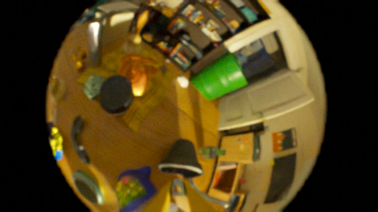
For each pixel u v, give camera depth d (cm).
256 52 236.1
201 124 35.6
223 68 98.8
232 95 183.9
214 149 27.1
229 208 52.8
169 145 24.2
